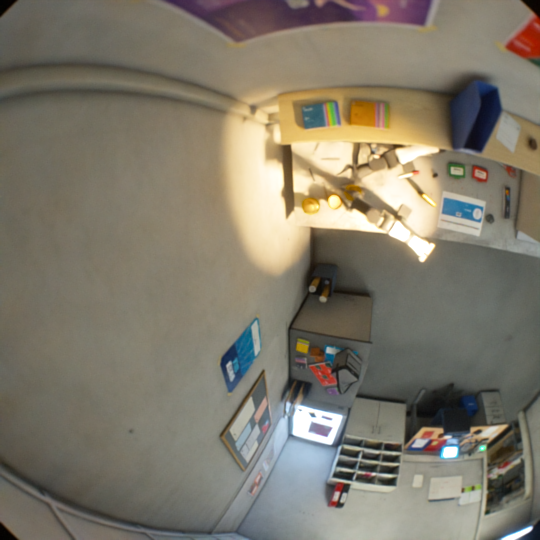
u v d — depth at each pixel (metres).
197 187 0.750
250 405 1.369
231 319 1.074
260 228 1.248
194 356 0.835
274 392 1.861
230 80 0.565
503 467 1.316
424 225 1.129
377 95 0.597
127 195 0.502
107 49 0.215
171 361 0.716
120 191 0.479
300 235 1.977
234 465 1.250
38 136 0.232
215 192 0.848
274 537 1.315
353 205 0.876
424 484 1.557
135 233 0.548
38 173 0.264
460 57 0.219
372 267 2.243
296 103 0.734
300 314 2.130
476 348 1.958
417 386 2.566
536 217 0.573
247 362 1.281
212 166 0.802
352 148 1.134
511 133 0.382
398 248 2.040
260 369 1.488
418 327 2.254
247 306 1.213
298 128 0.781
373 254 2.183
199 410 0.874
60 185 0.323
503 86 0.222
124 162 0.468
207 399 0.930
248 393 1.338
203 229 0.816
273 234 1.425
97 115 0.349
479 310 1.811
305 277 2.309
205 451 0.917
